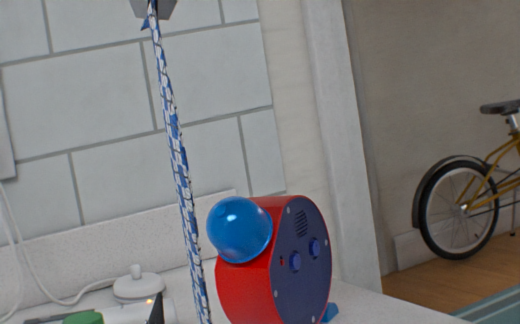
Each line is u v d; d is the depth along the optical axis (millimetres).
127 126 928
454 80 3723
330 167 1047
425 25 3634
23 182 878
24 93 873
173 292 865
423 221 3464
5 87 863
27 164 879
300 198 685
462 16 3728
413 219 3474
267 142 1007
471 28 3756
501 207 3590
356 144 1060
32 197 883
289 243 664
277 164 1015
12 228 874
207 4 963
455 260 3615
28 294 877
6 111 865
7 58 862
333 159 1043
